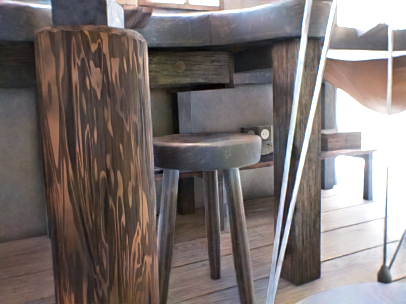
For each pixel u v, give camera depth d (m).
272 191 2.231
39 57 0.747
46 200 1.625
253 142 0.958
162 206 1.024
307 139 0.605
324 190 2.306
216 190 1.154
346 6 3.394
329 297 0.732
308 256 1.168
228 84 1.351
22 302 1.125
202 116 1.991
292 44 1.082
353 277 1.204
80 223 0.759
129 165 0.780
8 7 0.948
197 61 1.286
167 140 1.007
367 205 1.965
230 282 1.201
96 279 0.775
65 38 0.717
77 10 0.764
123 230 0.783
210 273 1.230
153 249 0.859
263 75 2.055
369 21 3.212
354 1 3.320
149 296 0.847
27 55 1.267
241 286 0.991
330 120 2.278
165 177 1.018
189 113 1.876
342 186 2.389
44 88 0.747
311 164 1.142
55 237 0.790
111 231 0.774
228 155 0.913
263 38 1.101
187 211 1.919
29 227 1.674
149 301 0.848
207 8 1.936
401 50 1.580
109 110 0.745
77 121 0.734
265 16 1.082
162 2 1.831
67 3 0.764
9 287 1.220
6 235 1.637
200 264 1.339
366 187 2.051
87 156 0.745
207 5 1.934
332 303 0.711
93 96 0.735
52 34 0.720
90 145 0.743
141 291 0.825
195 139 1.016
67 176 0.748
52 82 0.732
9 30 0.950
